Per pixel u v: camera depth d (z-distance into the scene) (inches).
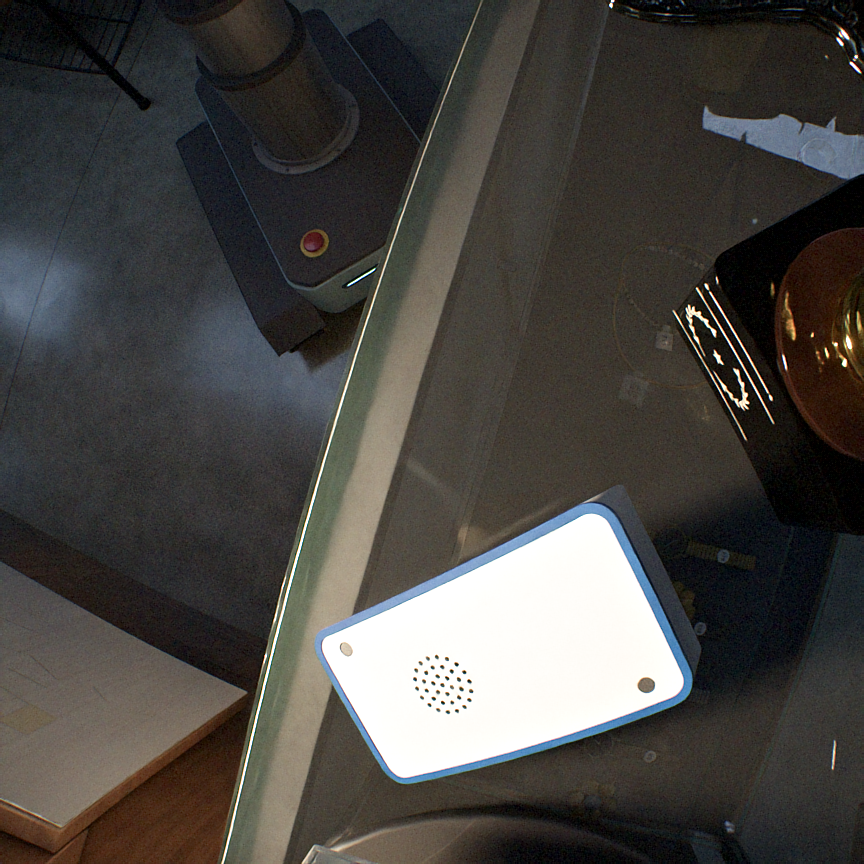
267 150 38.24
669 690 6.76
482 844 8.78
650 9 9.61
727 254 7.11
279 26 27.58
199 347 49.66
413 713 8.41
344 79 39.78
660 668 6.80
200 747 27.57
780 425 7.39
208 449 48.85
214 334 49.56
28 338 52.47
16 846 16.24
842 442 6.56
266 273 43.76
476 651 7.85
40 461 51.18
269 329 43.73
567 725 7.39
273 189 39.67
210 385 49.25
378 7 50.47
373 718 8.74
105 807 18.28
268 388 48.56
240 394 48.84
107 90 53.84
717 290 7.24
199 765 25.89
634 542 7.00
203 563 48.21
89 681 25.08
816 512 7.41
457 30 49.21
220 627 45.92
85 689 24.25
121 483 49.75
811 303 6.73
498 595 7.64
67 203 53.18
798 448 7.14
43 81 55.16
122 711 23.85
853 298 6.09
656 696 6.84
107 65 45.95
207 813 22.41
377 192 38.67
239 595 47.63
